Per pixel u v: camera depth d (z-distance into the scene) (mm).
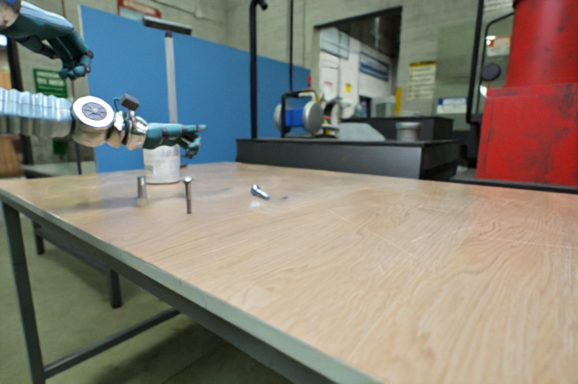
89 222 491
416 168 1133
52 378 1241
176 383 1219
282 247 389
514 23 1087
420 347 209
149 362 1329
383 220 511
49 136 538
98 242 426
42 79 3407
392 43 10047
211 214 542
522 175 1055
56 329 1547
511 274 319
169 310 1329
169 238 419
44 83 3425
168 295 345
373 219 517
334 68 8113
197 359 1348
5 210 866
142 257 355
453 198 688
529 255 369
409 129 1169
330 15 4129
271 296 273
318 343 212
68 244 2081
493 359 199
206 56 1973
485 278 309
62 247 2088
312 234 439
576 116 954
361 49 9155
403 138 1185
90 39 1461
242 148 1645
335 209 582
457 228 471
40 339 1472
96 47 1485
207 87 2008
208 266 333
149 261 345
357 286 291
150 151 831
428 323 236
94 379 1237
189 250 377
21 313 925
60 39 437
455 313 249
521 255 369
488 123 1091
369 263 343
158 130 618
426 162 1159
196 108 1963
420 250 382
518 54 1062
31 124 503
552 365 194
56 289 1937
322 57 7618
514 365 194
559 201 666
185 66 1866
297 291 282
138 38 1632
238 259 351
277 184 857
